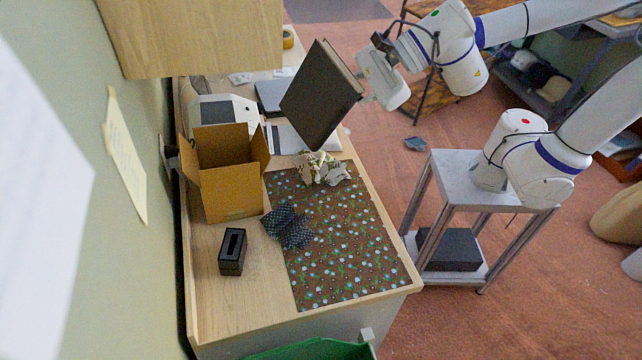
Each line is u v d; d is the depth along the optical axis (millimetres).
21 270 285
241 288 972
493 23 1003
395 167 2646
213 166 1143
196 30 690
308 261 1041
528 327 1937
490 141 1432
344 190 1232
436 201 2461
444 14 856
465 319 1931
